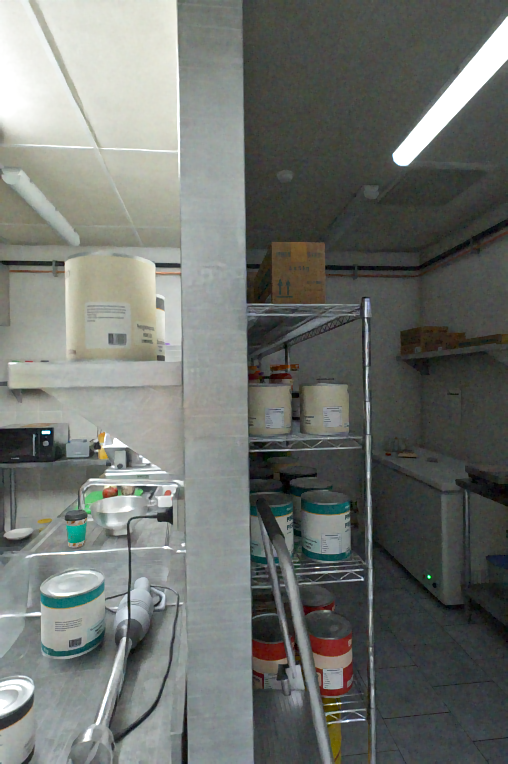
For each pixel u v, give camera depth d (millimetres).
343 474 4301
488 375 3341
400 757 1753
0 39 1590
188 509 664
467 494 2700
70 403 731
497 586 2712
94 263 683
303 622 708
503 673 2236
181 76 661
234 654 672
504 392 3165
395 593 3072
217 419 669
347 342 4301
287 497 1338
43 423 3844
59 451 3700
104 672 975
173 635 1100
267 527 854
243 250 672
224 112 668
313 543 1272
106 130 2171
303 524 1308
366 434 1208
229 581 671
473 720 1935
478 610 2836
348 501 1289
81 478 4024
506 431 3151
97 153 2380
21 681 789
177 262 4119
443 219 3474
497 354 2974
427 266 4226
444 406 3963
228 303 670
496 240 3228
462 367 3677
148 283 734
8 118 2063
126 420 742
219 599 670
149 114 2046
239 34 671
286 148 2365
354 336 4309
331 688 1257
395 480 3506
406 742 1824
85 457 3709
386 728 1897
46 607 1034
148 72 1768
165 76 1792
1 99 1924
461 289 3674
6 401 3949
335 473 4292
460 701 2048
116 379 673
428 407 4248
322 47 1649
